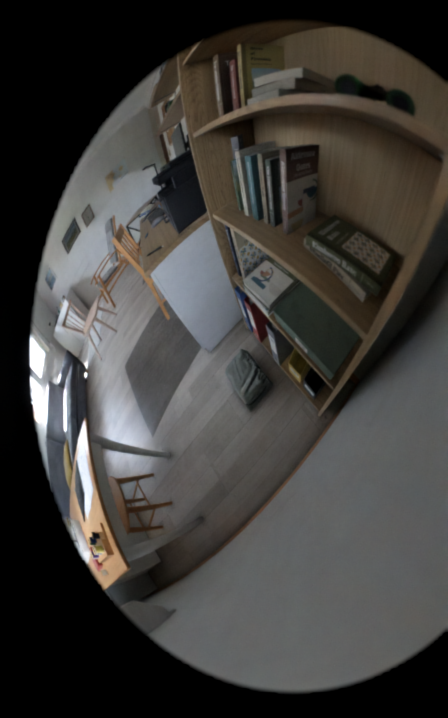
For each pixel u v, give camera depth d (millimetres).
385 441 183
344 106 85
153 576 416
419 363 214
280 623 51
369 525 98
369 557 69
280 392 1070
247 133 386
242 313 1086
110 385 1053
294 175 316
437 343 176
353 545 93
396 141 179
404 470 108
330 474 303
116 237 524
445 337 156
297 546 166
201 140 292
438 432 92
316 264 394
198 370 1124
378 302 354
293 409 1031
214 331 1101
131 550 169
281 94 121
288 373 1023
